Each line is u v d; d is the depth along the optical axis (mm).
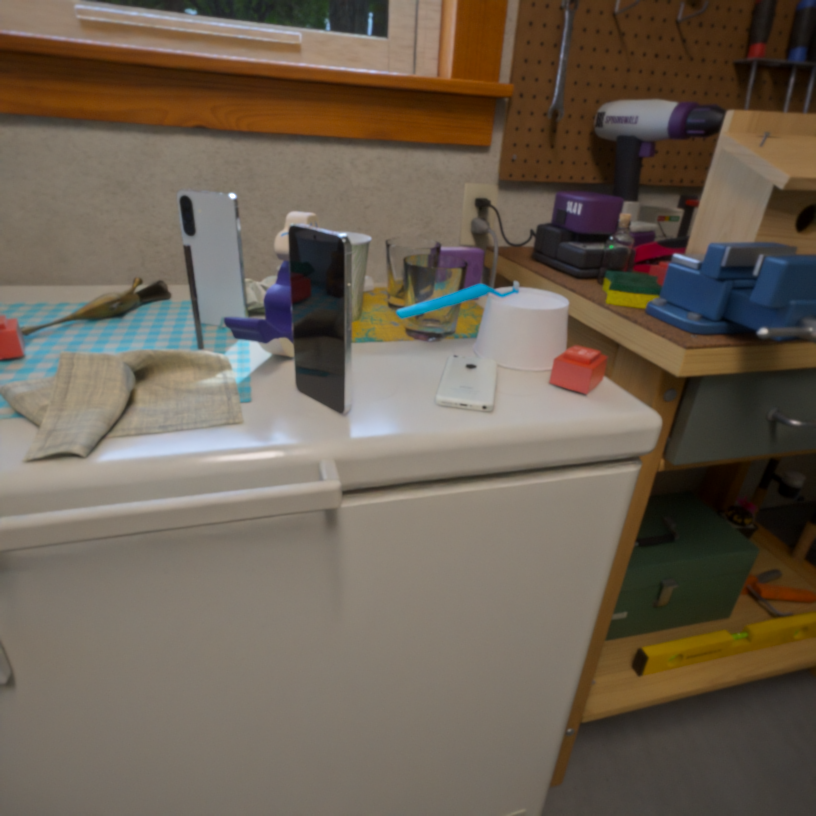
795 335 525
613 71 972
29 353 587
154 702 530
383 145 945
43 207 855
